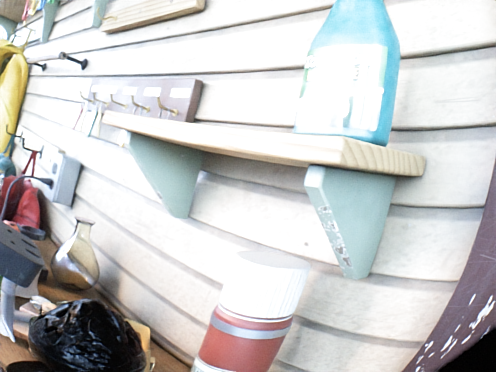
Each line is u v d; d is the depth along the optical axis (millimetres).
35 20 1934
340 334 260
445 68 325
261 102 502
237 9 621
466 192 248
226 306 272
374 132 270
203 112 583
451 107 299
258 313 255
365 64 291
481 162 252
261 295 264
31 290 444
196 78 604
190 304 423
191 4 690
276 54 514
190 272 463
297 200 397
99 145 825
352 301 275
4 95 1483
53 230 846
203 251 461
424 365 131
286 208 401
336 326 265
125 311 518
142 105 693
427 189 282
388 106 281
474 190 242
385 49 291
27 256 193
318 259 330
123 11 923
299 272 275
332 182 258
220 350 244
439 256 235
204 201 504
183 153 519
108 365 186
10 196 889
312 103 310
